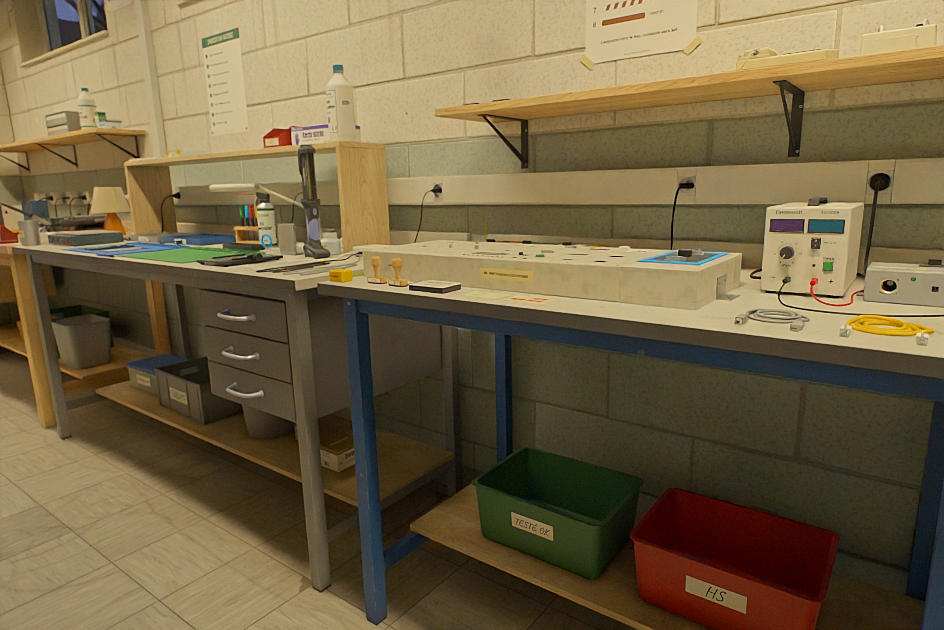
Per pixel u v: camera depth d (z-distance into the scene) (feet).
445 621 5.087
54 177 12.966
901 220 4.167
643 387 5.564
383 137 6.957
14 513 6.990
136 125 10.416
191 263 5.954
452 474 7.003
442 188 6.337
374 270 4.398
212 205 9.427
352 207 6.351
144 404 8.737
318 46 7.329
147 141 10.269
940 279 3.132
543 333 3.537
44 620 5.212
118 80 10.484
